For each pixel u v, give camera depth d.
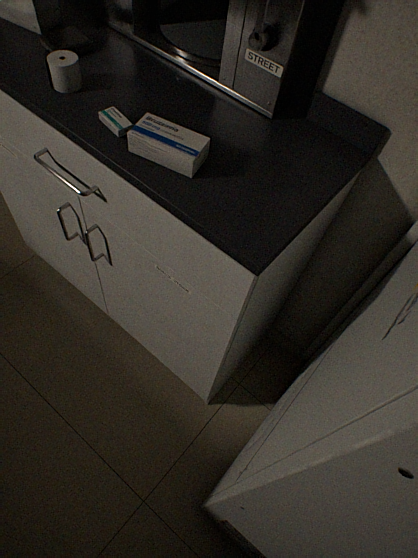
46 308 1.551
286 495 0.411
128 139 0.710
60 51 0.785
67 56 0.778
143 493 1.248
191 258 0.752
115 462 1.287
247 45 0.751
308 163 0.765
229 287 0.726
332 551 0.435
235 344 0.989
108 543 1.170
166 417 1.375
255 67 0.770
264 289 0.808
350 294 1.117
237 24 0.736
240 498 0.600
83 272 1.305
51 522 1.183
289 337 1.486
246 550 1.038
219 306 0.809
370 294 0.958
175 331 1.080
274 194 0.712
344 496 0.301
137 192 0.728
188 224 0.681
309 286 1.214
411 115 0.711
